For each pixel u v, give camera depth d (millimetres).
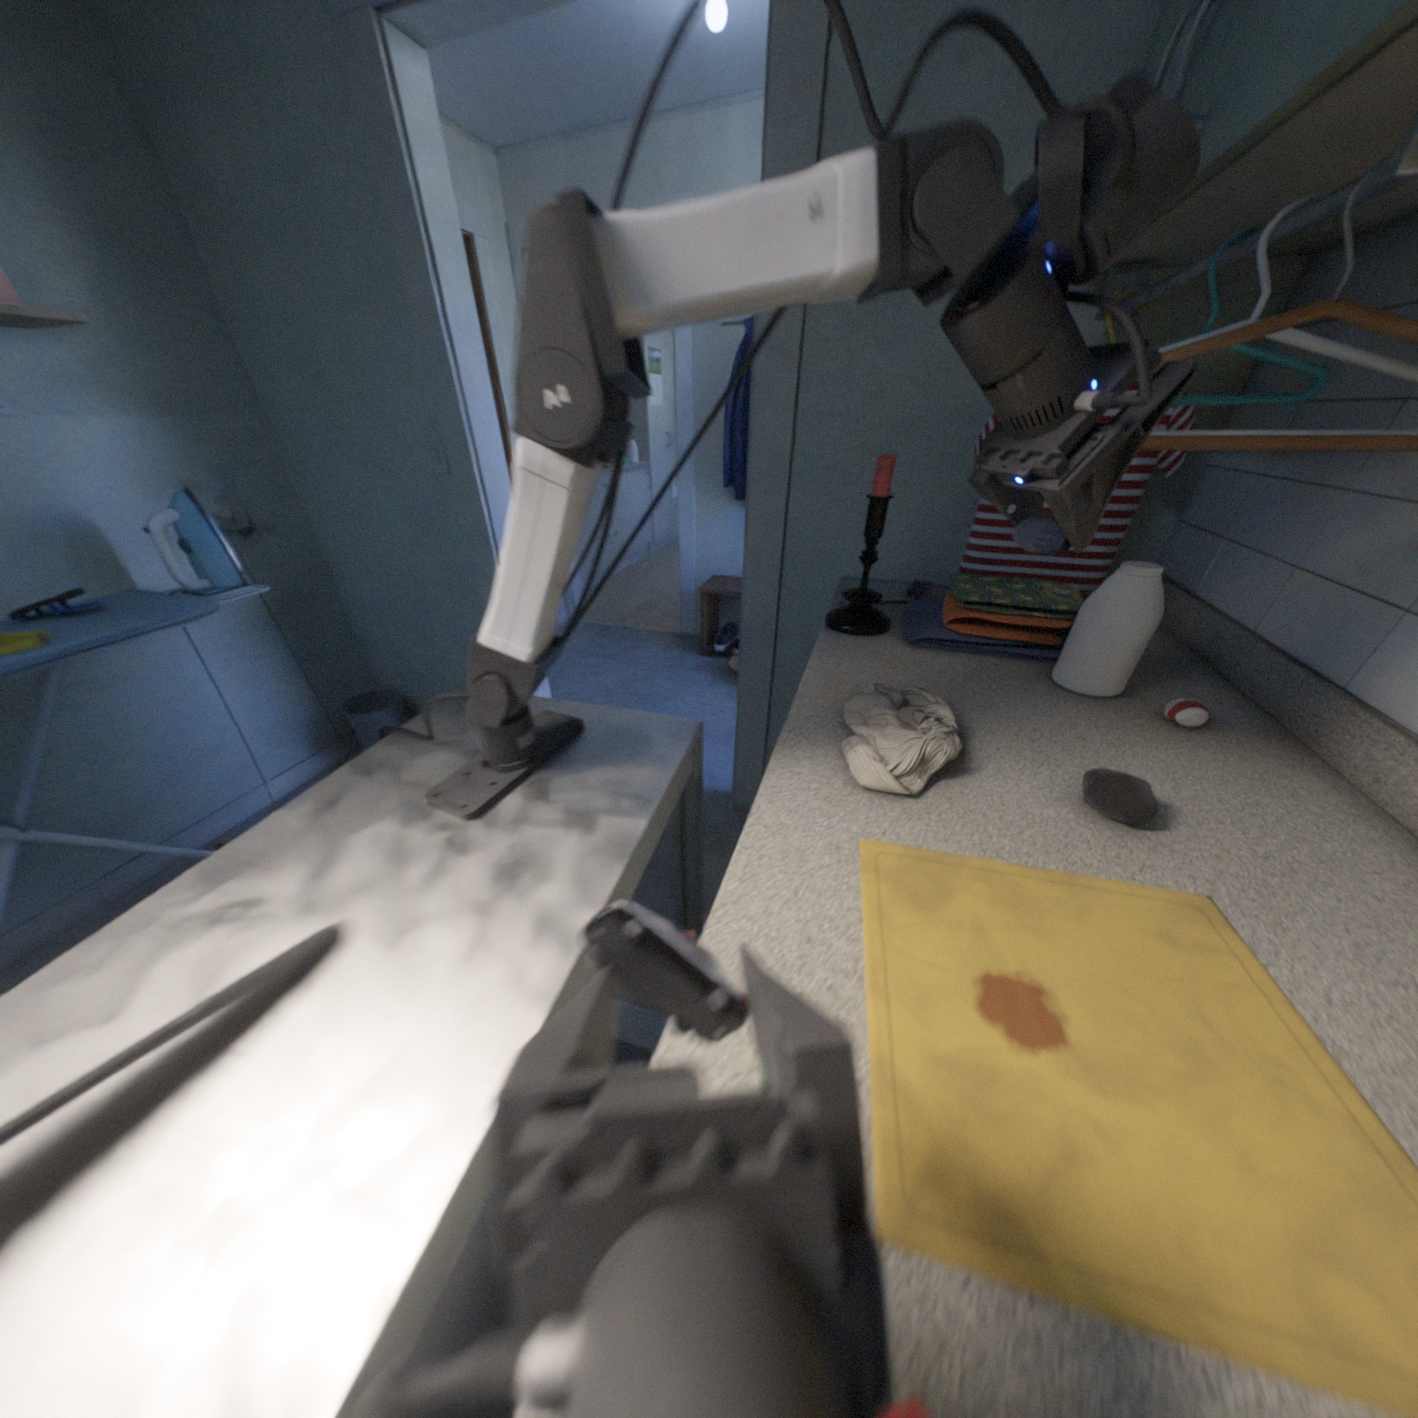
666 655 3105
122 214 1337
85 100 1248
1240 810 531
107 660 1464
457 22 1073
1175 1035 338
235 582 1451
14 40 1141
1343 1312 234
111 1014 336
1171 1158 283
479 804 498
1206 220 644
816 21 843
